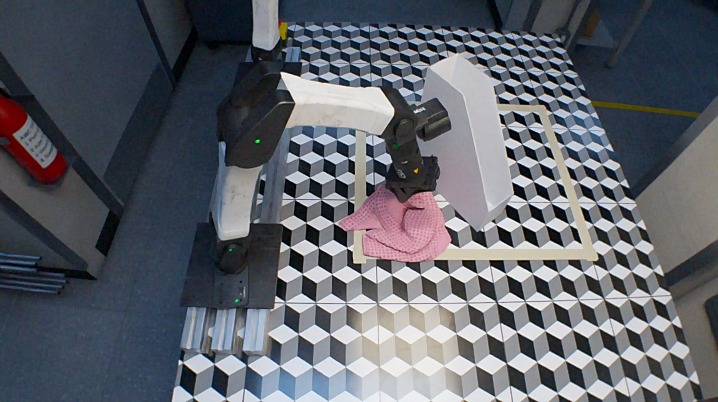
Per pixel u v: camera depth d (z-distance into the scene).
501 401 0.747
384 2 3.115
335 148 1.078
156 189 2.076
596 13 2.520
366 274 0.885
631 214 0.994
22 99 1.226
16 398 1.472
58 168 1.330
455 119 0.811
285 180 1.015
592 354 0.798
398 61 1.287
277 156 1.014
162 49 2.288
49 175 1.311
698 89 2.743
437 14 3.049
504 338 0.815
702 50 3.054
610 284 0.886
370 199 0.958
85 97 1.628
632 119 2.505
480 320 0.835
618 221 0.981
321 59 1.280
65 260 1.616
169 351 1.632
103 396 1.513
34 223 1.376
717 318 0.940
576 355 0.796
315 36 1.348
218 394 0.738
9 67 1.194
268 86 0.534
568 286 0.881
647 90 2.684
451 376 0.772
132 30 1.946
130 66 1.964
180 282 1.803
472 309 0.848
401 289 0.869
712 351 0.968
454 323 0.831
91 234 1.739
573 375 0.774
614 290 0.878
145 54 2.101
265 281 0.819
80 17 1.533
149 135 2.218
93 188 1.731
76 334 1.643
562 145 1.116
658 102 2.620
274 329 0.812
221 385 0.747
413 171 0.757
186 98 2.454
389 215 0.909
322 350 0.793
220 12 2.428
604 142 1.130
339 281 0.874
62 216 1.537
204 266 0.832
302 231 0.938
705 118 0.924
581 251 0.931
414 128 0.659
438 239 0.922
